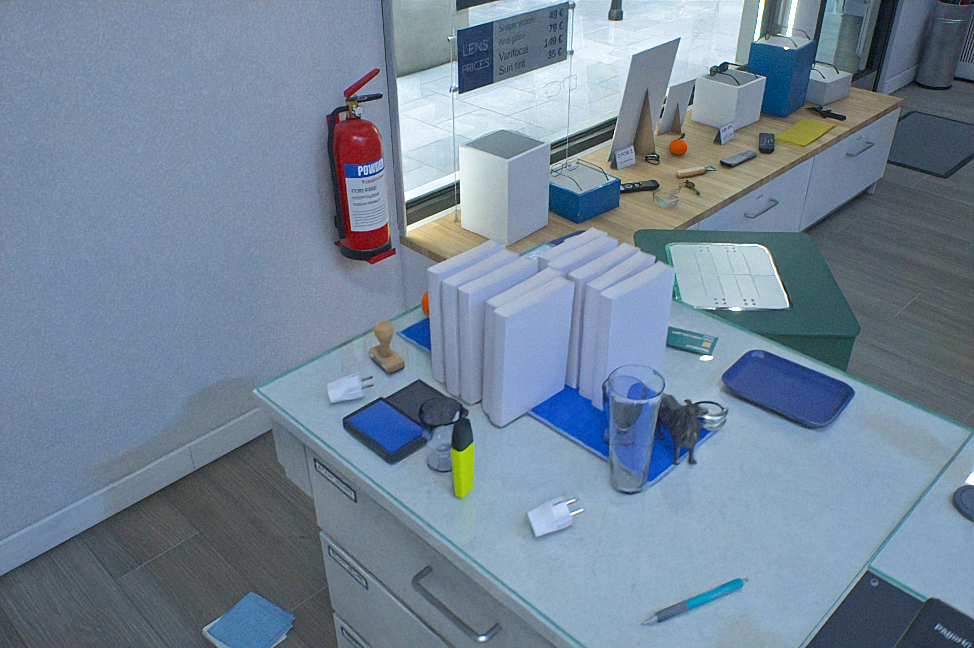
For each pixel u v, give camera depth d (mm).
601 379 1203
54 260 1967
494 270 1207
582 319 1212
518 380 1177
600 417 1217
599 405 1229
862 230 3715
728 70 3539
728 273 2268
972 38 5268
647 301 1183
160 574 2170
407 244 2712
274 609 2064
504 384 1157
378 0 2323
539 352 1181
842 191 3677
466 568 1019
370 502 1177
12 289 1925
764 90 3580
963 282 3339
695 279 2243
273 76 2185
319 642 1997
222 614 2066
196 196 2162
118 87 1918
